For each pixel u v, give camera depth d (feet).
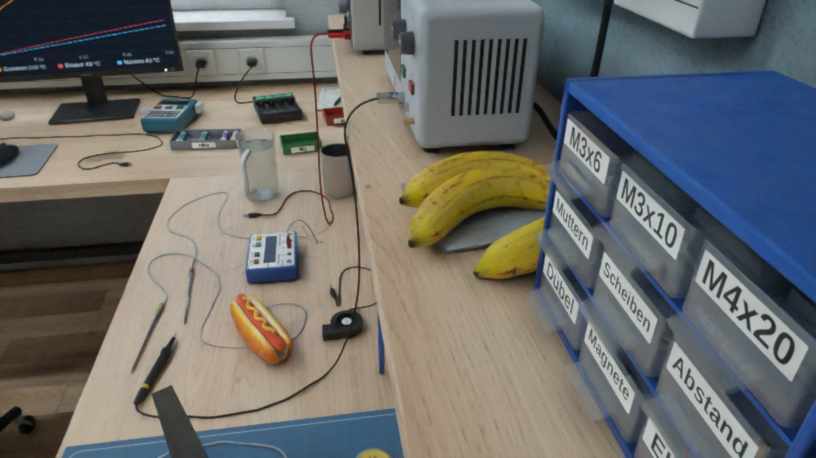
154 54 5.647
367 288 3.456
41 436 5.516
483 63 1.985
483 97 2.049
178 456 1.698
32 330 6.757
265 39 6.257
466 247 1.622
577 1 2.447
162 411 1.792
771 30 1.424
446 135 2.103
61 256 7.024
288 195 4.385
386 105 2.617
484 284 1.506
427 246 1.653
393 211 1.818
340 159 4.201
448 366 1.258
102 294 7.333
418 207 1.760
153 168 4.772
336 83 6.678
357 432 2.570
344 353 2.995
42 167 4.756
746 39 1.509
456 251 1.630
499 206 1.754
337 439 2.538
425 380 1.223
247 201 4.326
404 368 1.251
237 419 2.631
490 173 1.718
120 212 7.186
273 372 2.877
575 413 1.154
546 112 2.568
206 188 4.490
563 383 1.221
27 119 5.637
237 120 5.682
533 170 1.822
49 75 5.506
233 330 3.132
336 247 3.822
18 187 4.482
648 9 1.615
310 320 3.208
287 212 4.197
